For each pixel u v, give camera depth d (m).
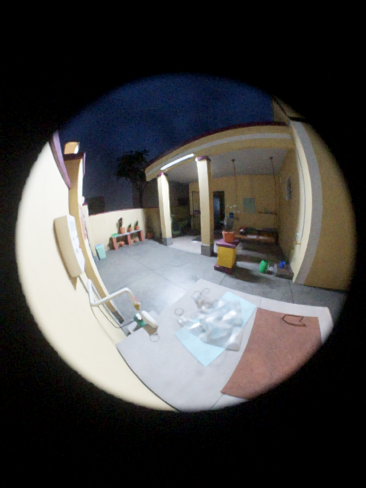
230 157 2.026
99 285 0.663
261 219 3.353
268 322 0.331
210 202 2.172
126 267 2.101
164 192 2.972
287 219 1.851
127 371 0.130
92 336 0.152
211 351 0.273
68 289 0.181
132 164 4.603
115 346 0.257
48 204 0.119
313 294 0.622
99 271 1.842
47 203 0.111
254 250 2.597
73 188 0.389
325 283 0.543
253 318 0.398
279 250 2.359
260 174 2.767
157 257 2.610
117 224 3.518
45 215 0.106
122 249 3.327
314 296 0.580
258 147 1.098
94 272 0.630
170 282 1.625
